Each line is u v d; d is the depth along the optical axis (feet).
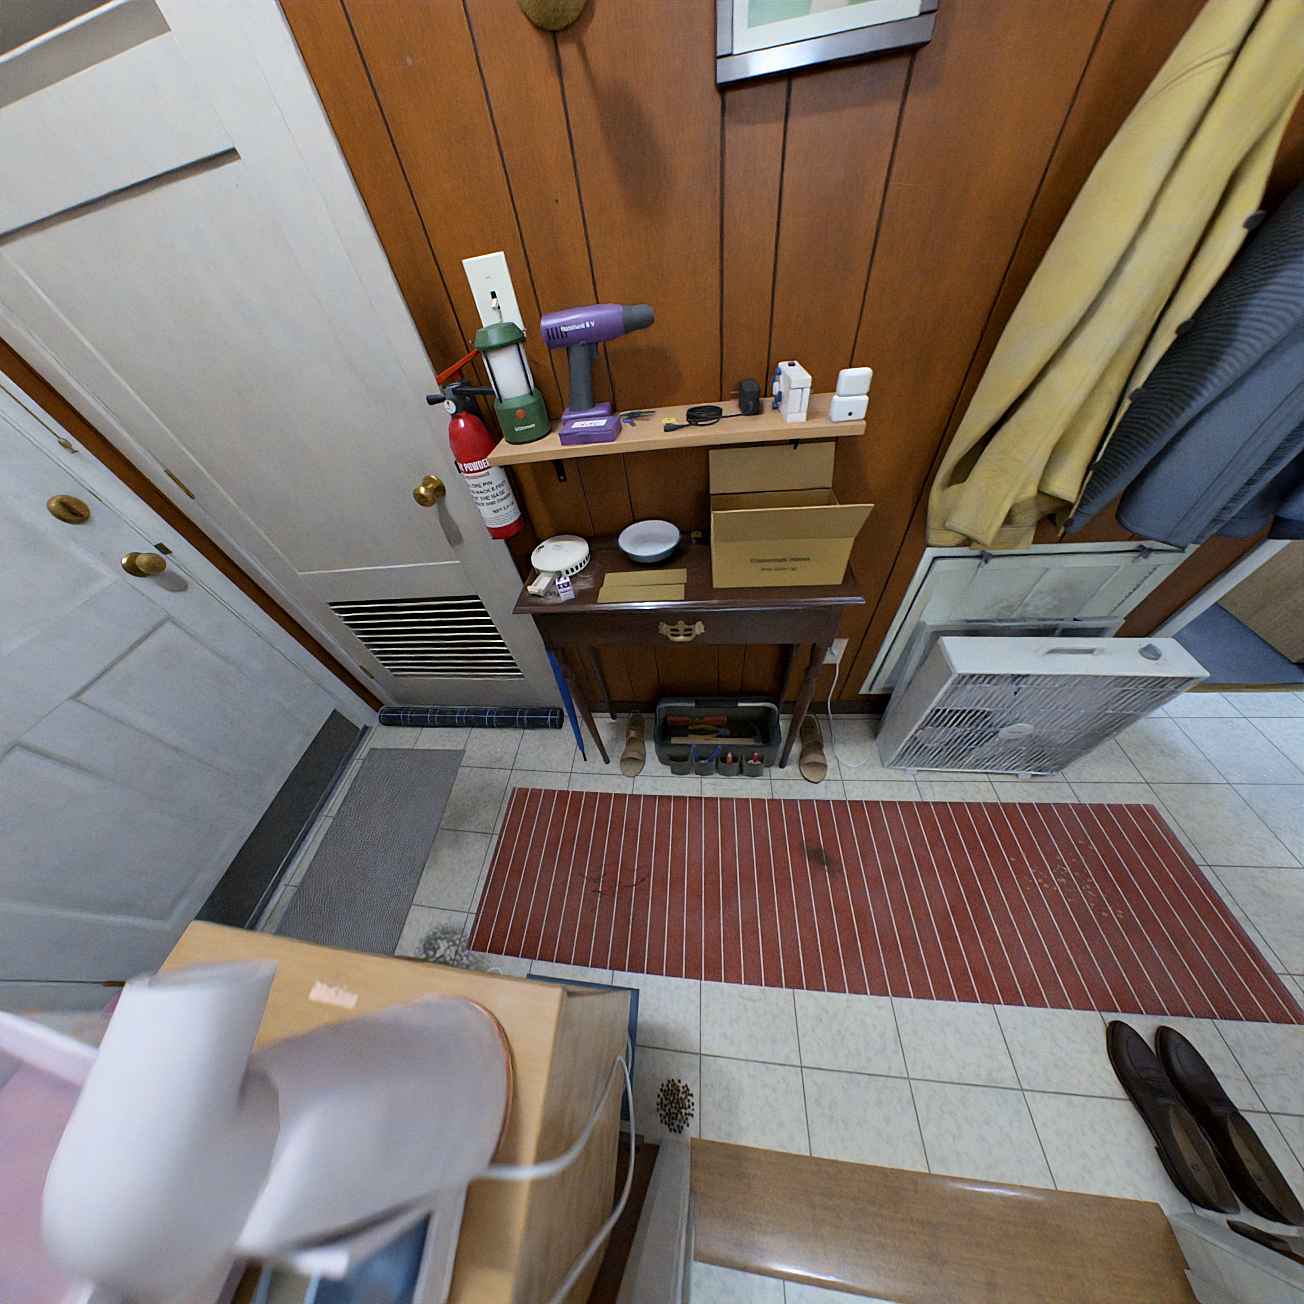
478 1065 0.810
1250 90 1.042
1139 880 3.128
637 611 2.609
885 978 2.980
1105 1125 2.328
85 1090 0.395
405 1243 0.728
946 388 2.143
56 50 1.500
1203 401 1.686
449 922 3.671
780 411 2.108
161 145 1.679
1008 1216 2.151
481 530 3.147
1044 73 1.340
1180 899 3.000
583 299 2.018
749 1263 2.175
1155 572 2.790
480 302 2.047
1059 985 2.789
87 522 2.773
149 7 1.412
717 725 4.725
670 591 2.542
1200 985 2.660
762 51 1.342
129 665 3.011
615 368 2.253
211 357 2.386
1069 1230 2.085
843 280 1.855
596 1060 1.395
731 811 4.042
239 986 0.474
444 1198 0.663
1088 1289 1.950
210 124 1.623
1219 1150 2.152
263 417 2.660
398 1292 0.682
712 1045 2.875
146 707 3.103
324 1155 0.500
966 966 2.951
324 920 3.779
